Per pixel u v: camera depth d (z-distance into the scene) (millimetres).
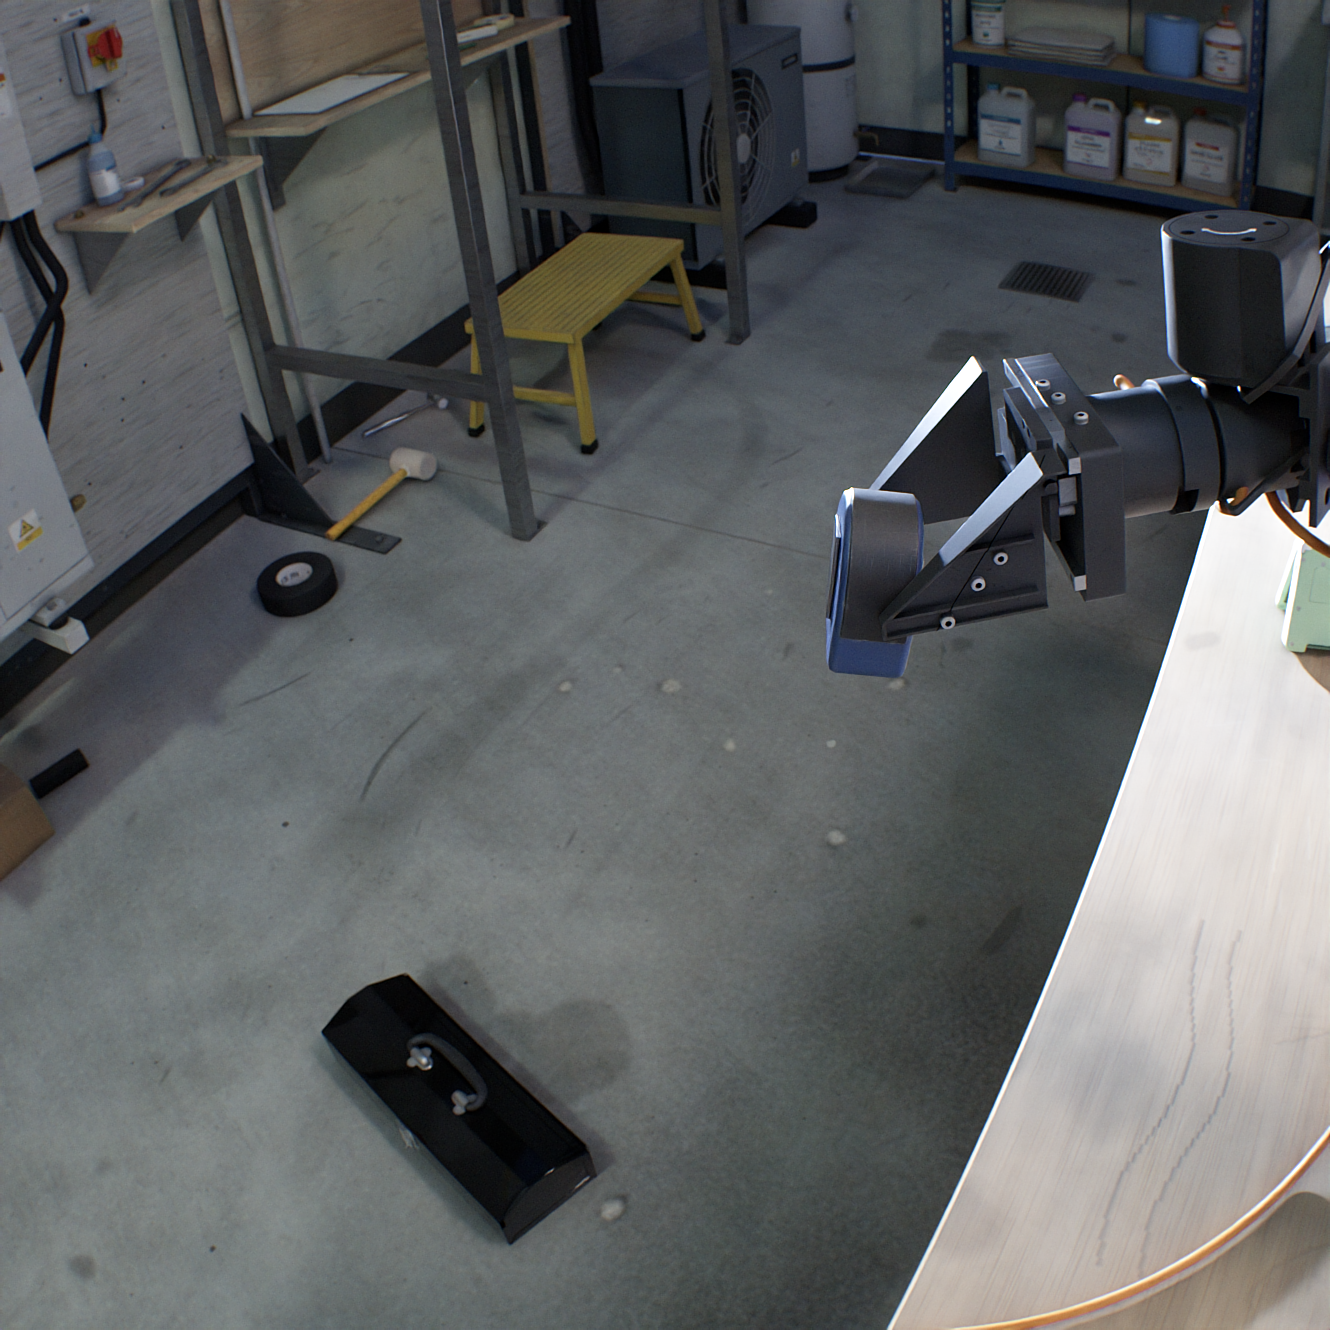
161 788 2184
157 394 2477
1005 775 2036
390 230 3080
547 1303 1401
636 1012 1745
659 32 3774
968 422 563
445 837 2041
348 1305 1405
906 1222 1447
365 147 2905
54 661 2483
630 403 3135
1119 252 3729
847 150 4310
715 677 2294
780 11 3947
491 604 2527
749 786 2074
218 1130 1619
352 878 1984
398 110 2964
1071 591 2397
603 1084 1654
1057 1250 546
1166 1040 632
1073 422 496
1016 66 3816
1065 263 3669
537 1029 1734
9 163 1912
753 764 2113
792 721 2186
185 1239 1479
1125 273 3593
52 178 2070
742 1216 1479
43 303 2146
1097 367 3115
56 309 2039
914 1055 1643
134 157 2228
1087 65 3710
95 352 2298
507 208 3482
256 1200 1529
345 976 1829
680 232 3512
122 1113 1641
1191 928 688
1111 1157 582
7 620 1869
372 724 2275
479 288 2322
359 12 2699
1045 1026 651
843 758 2104
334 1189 1542
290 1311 1397
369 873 1991
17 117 1892
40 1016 1784
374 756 2207
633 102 3311
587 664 2354
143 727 2324
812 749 2127
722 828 2007
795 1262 1421
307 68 2620
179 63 2320
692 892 1909
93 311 2262
